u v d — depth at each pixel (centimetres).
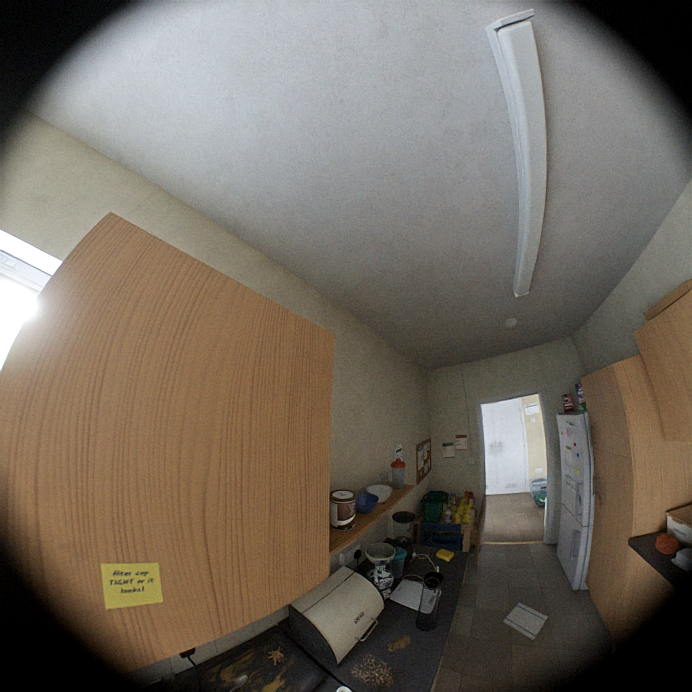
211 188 41.9
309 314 91.4
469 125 25.0
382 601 33.2
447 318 125.2
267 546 19.2
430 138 31.5
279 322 37.5
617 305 59.6
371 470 99.4
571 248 50.1
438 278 88.4
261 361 31.9
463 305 108.9
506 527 129.4
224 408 24.0
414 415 182.1
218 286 27.3
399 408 153.7
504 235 57.4
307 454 34.0
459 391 220.7
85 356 8.9
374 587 38.8
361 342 126.9
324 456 37.4
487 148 29.4
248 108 22.0
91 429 7.8
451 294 99.7
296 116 26.8
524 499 176.1
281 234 65.9
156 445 14.1
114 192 20.3
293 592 16.5
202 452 18.9
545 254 59.2
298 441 33.4
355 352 117.6
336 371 97.8
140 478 10.7
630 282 42.0
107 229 10.7
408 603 31.6
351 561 61.0
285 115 26.1
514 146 25.4
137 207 28.5
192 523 13.1
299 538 24.4
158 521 9.8
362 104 24.6
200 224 49.5
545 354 159.8
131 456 10.9
